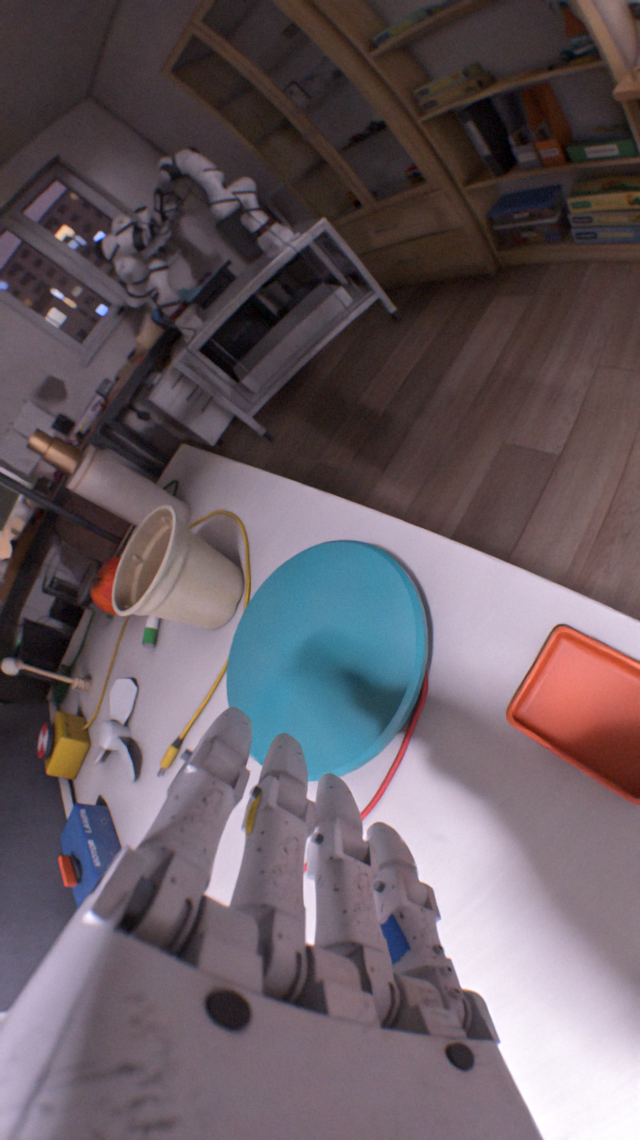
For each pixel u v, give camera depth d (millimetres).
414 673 183
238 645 271
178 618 299
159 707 342
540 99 684
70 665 558
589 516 856
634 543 757
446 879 145
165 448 2827
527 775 147
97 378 2321
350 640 214
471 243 1333
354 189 1330
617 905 95
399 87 786
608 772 124
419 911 71
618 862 105
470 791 159
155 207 1400
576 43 358
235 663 265
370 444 1489
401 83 779
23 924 215
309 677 220
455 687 188
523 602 183
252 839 72
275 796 85
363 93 800
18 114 865
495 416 1164
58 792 387
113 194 1770
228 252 2458
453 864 147
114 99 1257
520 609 183
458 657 193
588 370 995
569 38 353
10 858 276
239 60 736
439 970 53
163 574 261
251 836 73
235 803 76
